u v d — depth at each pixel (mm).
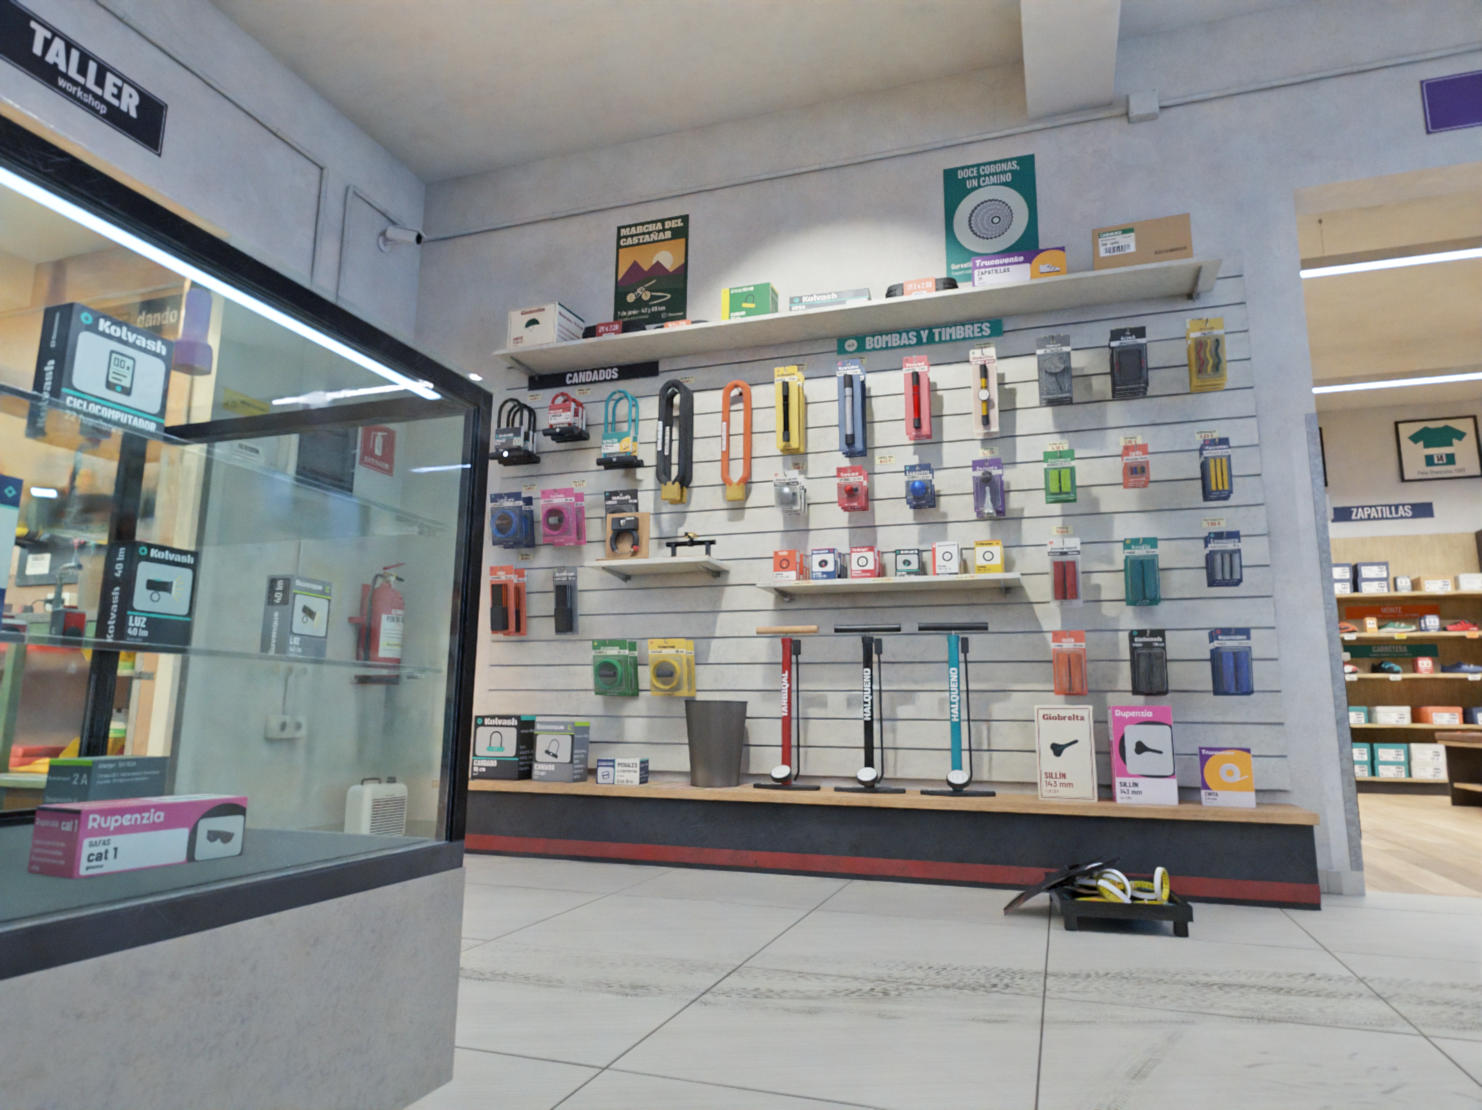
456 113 3896
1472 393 7068
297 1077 832
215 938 759
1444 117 3035
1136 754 2795
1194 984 1803
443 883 1038
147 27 3060
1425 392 7058
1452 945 2143
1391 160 3067
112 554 852
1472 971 1921
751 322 3451
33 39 2705
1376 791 6660
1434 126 3040
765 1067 1353
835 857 2948
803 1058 1390
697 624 3556
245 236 3397
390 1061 945
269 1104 802
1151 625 3040
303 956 845
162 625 864
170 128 3123
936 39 3442
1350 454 7408
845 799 2943
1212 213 3222
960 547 3185
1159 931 2252
